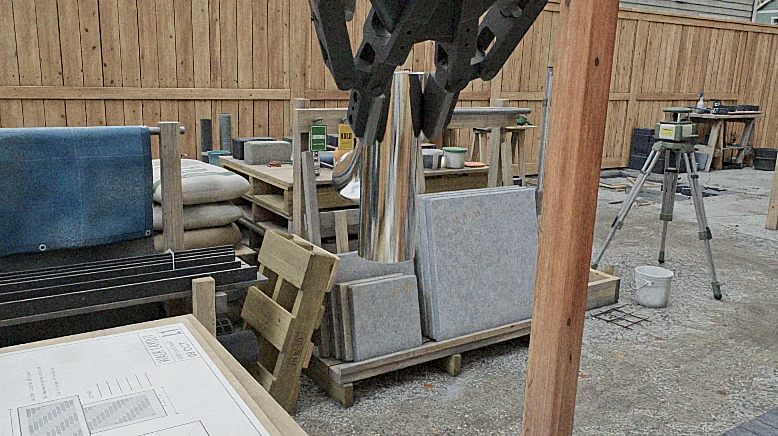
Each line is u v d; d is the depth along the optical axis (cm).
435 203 268.6
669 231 538.8
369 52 36.8
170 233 231.4
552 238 149.2
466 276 277.7
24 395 76.1
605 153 849.1
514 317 292.9
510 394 258.6
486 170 325.6
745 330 333.2
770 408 255.8
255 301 252.0
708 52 926.5
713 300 376.7
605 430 235.5
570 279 148.7
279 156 314.4
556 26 753.7
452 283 273.6
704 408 253.5
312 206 251.8
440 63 39.0
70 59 487.5
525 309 296.6
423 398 253.4
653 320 342.7
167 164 225.8
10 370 82.0
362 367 245.8
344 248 259.5
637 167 864.3
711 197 696.8
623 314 350.5
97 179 211.9
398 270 268.8
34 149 201.4
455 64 37.1
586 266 150.9
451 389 261.3
